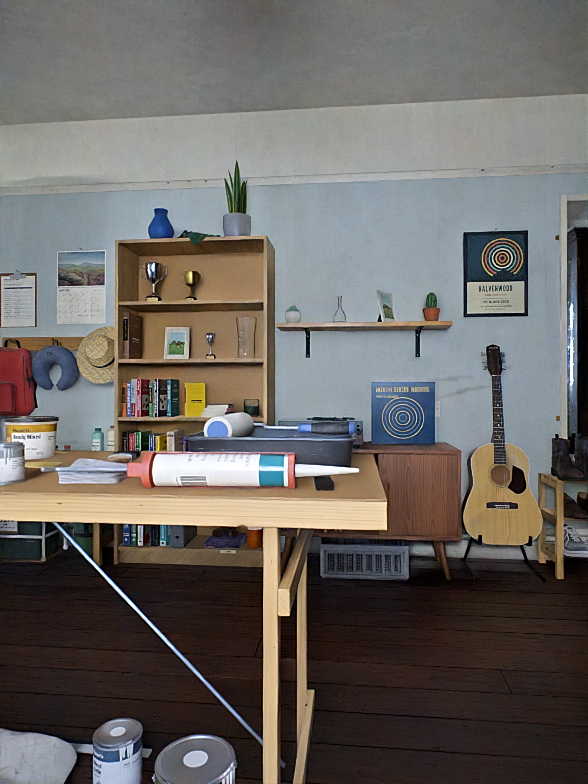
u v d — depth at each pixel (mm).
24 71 2650
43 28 2336
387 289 2947
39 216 3157
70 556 2910
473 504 2665
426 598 2320
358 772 1261
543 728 1424
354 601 2287
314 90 2817
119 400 2805
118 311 2793
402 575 2532
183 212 3068
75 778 1240
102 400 3110
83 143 3132
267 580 798
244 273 2994
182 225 3068
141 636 1960
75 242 3133
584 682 1650
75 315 3124
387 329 2906
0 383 2960
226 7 2208
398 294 2941
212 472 815
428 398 2684
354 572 2549
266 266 2708
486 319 2892
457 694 1585
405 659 1793
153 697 1569
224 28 2336
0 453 874
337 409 2971
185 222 3066
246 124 3034
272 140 3018
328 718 1468
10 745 1241
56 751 1237
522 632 1992
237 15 2255
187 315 3026
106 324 3111
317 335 2985
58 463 1121
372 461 1171
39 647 1875
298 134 3003
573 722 1450
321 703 1539
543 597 2331
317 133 2992
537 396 2863
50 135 3153
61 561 2823
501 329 2884
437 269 2920
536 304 2866
